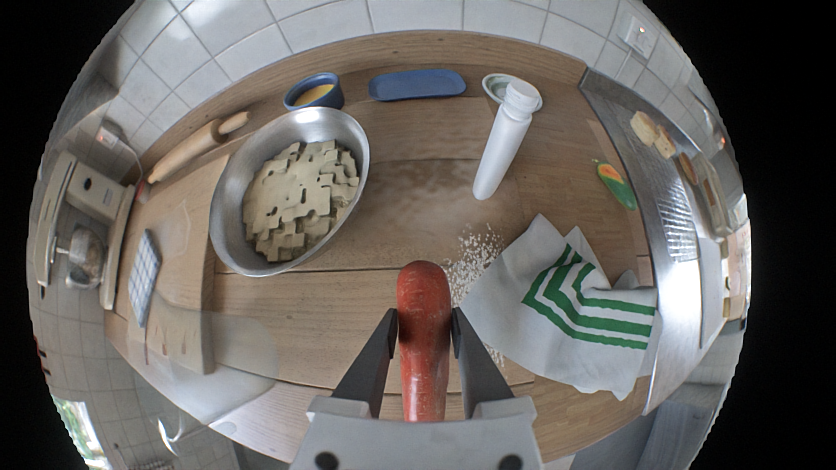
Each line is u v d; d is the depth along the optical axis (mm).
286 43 235
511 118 123
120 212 339
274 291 241
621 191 164
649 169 181
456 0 164
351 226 243
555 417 164
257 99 333
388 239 234
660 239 173
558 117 238
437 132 255
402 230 234
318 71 300
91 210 225
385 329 132
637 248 182
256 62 256
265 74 278
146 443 332
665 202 177
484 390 78
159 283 254
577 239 201
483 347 106
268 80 294
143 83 147
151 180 332
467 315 205
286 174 218
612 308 151
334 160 208
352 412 70
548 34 173
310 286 235
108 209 296
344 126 194
